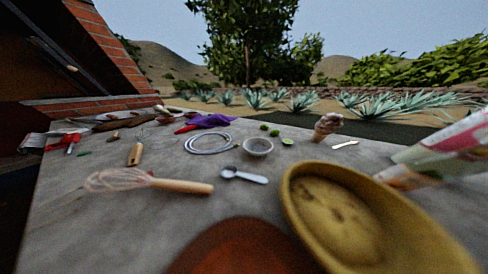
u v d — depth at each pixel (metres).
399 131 2.059
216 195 0.195
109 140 0.395
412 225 0.127
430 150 0.214
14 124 0.994
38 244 0.136
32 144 0.406
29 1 0.794
